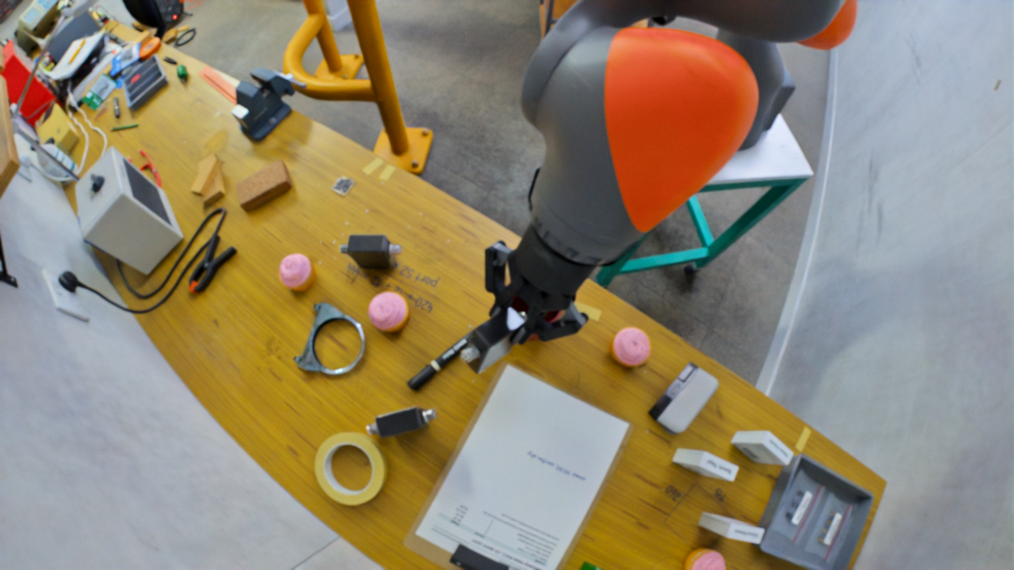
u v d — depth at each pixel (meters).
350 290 0.642
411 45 1.851
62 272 0.447
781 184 0.827
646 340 0.580
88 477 0.221
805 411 0.985
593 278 1.466
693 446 0.578
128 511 0.235
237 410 0.569
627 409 0.596
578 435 0.579
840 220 1.303
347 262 0.657
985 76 0.532
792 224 1.589
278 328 0.616
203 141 0.742
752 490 0.553
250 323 0.617
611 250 0.315
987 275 0.477
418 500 0.543
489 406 0.589
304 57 1.830
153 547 0.226
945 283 0.617
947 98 0.736
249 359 0.597
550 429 0.581
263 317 0.621
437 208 0.694
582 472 0.561
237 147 0.735
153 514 0.263
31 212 0.451
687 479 0.561
